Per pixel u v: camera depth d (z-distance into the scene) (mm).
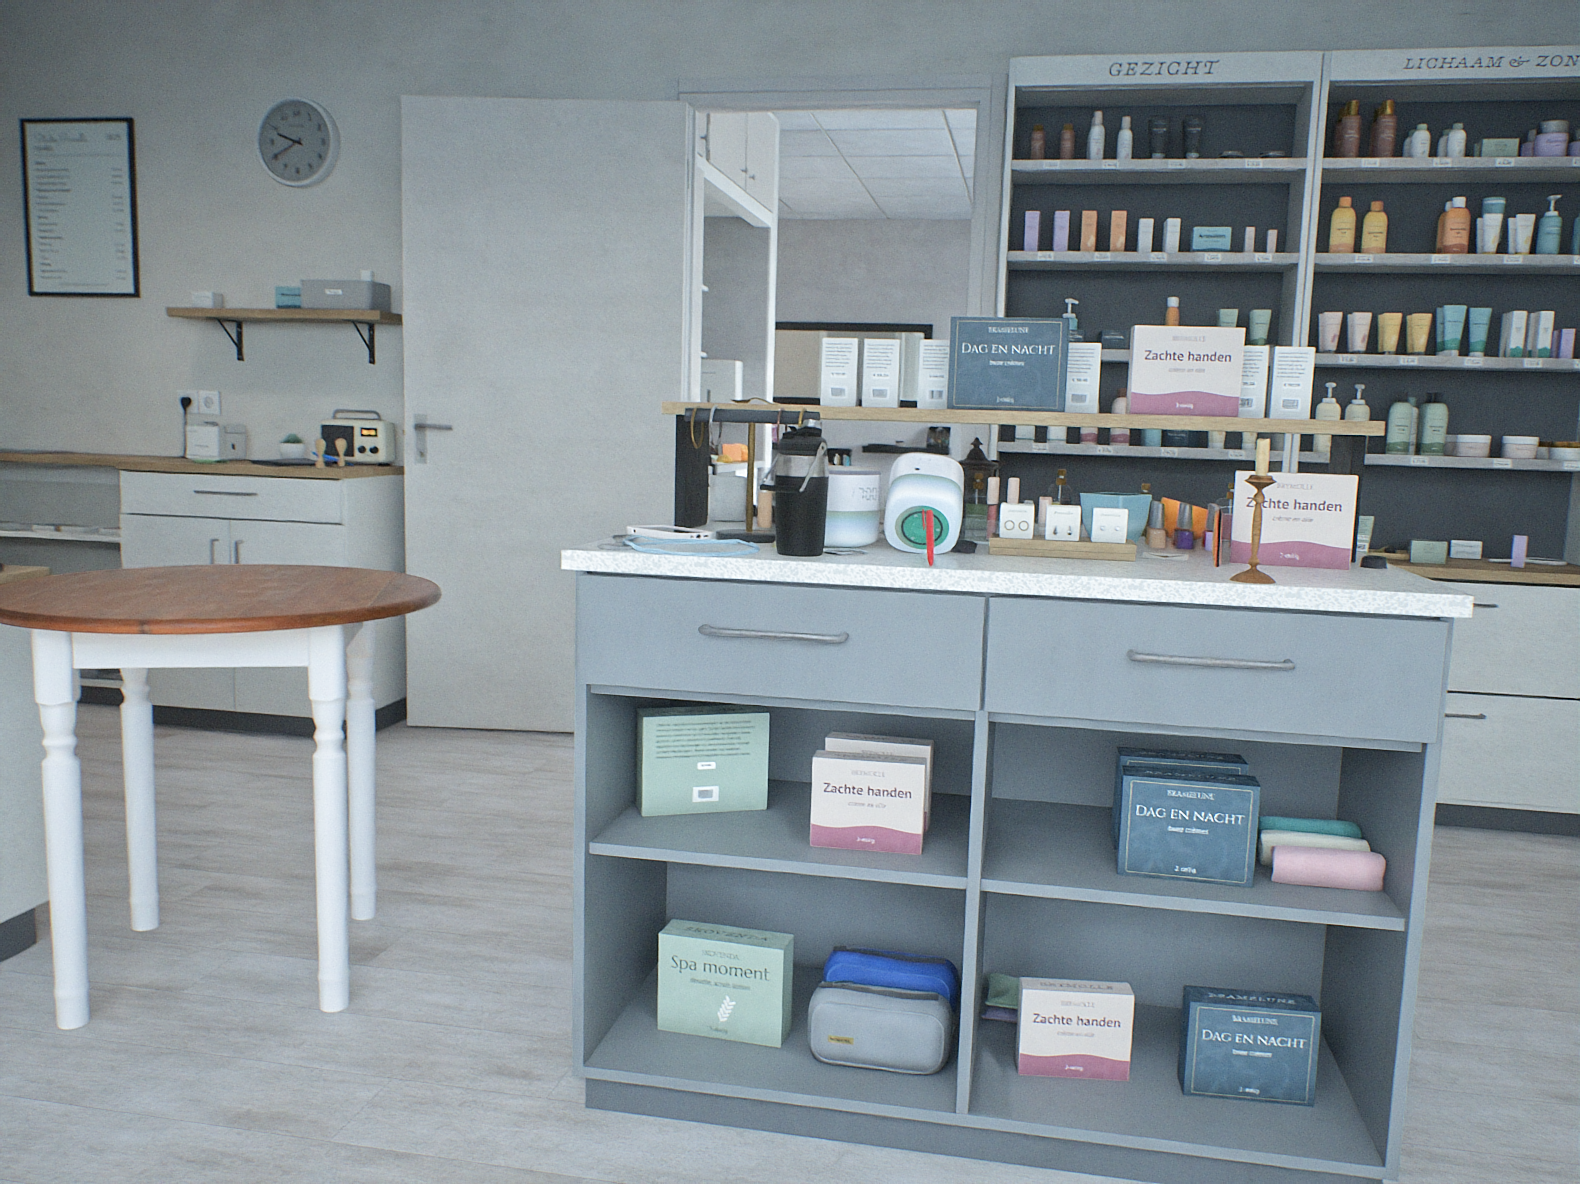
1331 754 2128
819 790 1939
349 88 4368
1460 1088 2177
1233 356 2013
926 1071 1953
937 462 1942
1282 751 2142
